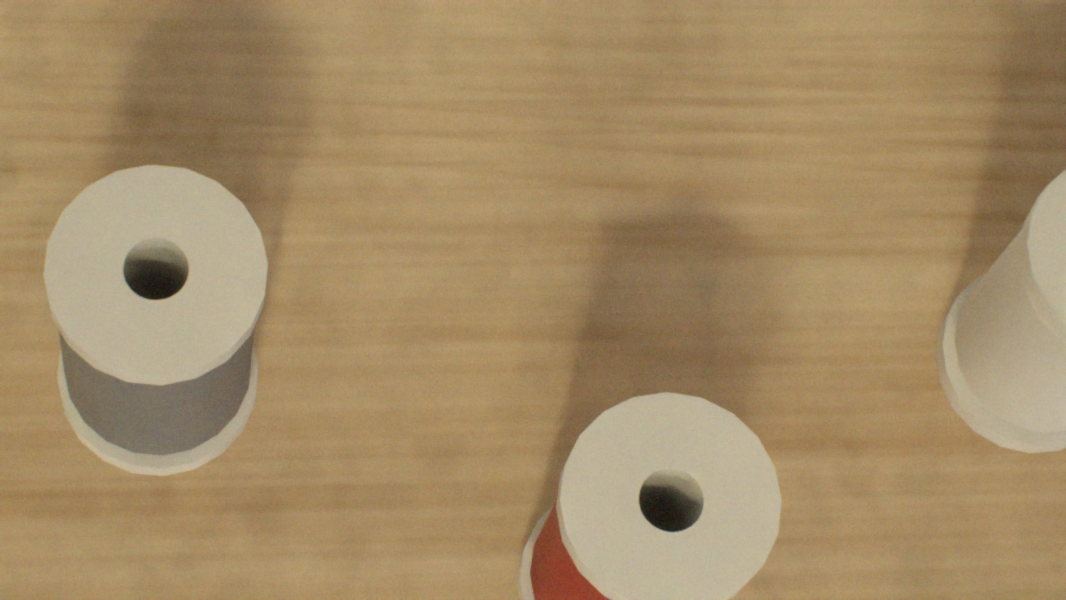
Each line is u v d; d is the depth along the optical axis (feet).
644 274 1.375
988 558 1.352
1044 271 1.228
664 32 1.413
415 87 1.390
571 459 1.180
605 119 1.396
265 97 1.380
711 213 1.388
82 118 1.366
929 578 1.346
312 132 1.377
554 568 1.233
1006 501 1.361
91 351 1.170
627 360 1.361
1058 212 1.236
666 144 1.396
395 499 1.328
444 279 1.363
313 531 1.320
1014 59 1.430
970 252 1.397
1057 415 1.322
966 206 1.404
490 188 1.379
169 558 1.308
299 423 1.334
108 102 1.370
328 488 1.326
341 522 1.322
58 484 1.313
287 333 1.346
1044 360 1.269
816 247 1.389
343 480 1.328
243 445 1.328
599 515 1.174
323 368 1.343
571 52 1.404
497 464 1.339
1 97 1.365
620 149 1.392
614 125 1.395
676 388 1.360
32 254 1.344
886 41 1.425
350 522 1.323
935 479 1.361
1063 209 1.237
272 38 1.389
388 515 1.326
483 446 1.341
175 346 1.175
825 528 1.347
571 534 1.170
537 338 1.359
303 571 1.314
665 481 1.203
